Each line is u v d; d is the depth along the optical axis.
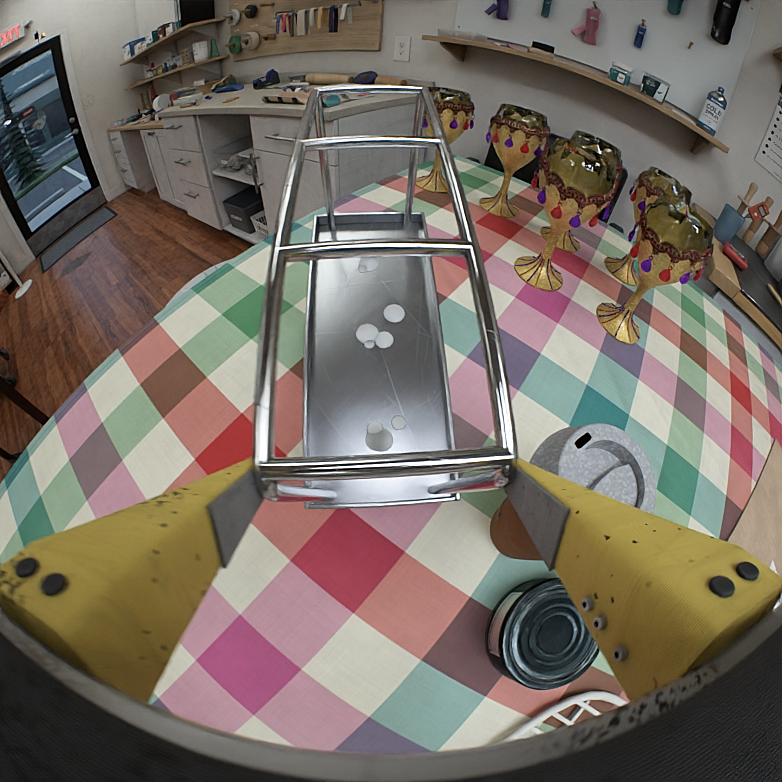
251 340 0.323
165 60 1.465
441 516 0.246
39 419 0.818
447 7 0.690
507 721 0.158
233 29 1.069
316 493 0.137
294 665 0.178
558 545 0.061
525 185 0.578
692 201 0.743
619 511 0.054
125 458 0.245
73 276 1.698
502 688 0.174
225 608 0.194
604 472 0.150
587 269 0.433
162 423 0.267
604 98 0.699
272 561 0.218
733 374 0.357
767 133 0.358
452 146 1.205
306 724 0.152
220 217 1.673
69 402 0.266
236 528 0.068
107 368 0.294
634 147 0.764
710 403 0.322
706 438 0.293
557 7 0.504
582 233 0.494
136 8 0.970
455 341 0.337
